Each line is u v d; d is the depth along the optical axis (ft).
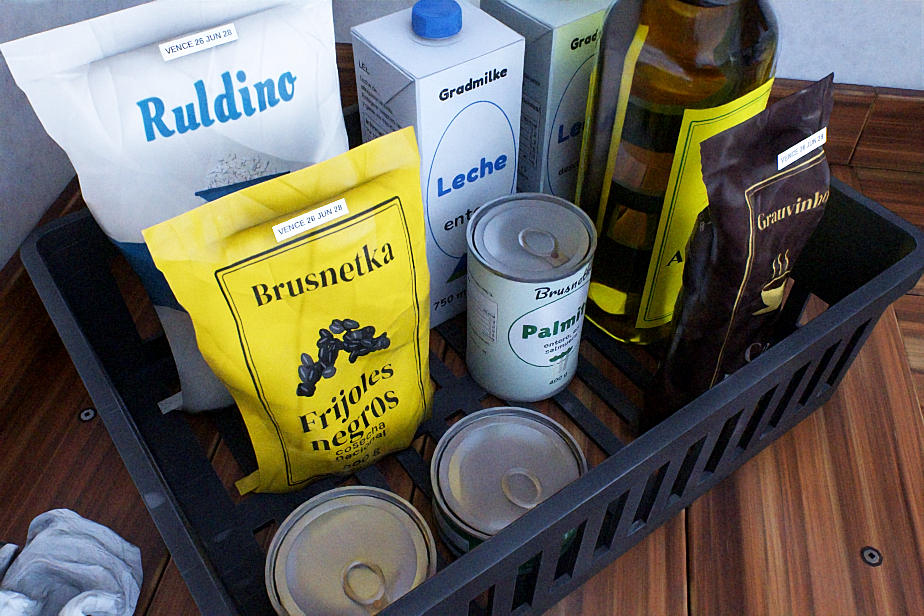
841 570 1.451
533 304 1.479
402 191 1.248
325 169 1.179
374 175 1.240
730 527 1.510
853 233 1.519
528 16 1.530
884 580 1.437
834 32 2.046
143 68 1.164
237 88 1.213
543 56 1.550
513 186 1.699
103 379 1.217
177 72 1.181
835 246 1.564
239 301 1.184
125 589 1.401
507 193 1.702
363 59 1.497
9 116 1.657
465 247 1.728
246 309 1.198
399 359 1.429
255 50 1.212
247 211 1.159
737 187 1.160
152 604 1.419
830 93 1.252
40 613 1.387
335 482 1.566
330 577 1.317
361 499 1.413
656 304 1.668
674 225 1.513
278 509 1.525
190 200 1.306
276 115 1.266
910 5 1.967
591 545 1.303
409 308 1.354
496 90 1.499
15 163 1.692
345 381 1.364
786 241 1.284
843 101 2.116
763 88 1.389
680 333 1.414
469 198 1.639
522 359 1.593
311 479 1.532
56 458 1.624
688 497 1.489
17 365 1.688
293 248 1.166
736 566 1.458
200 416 1.692
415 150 1.265
